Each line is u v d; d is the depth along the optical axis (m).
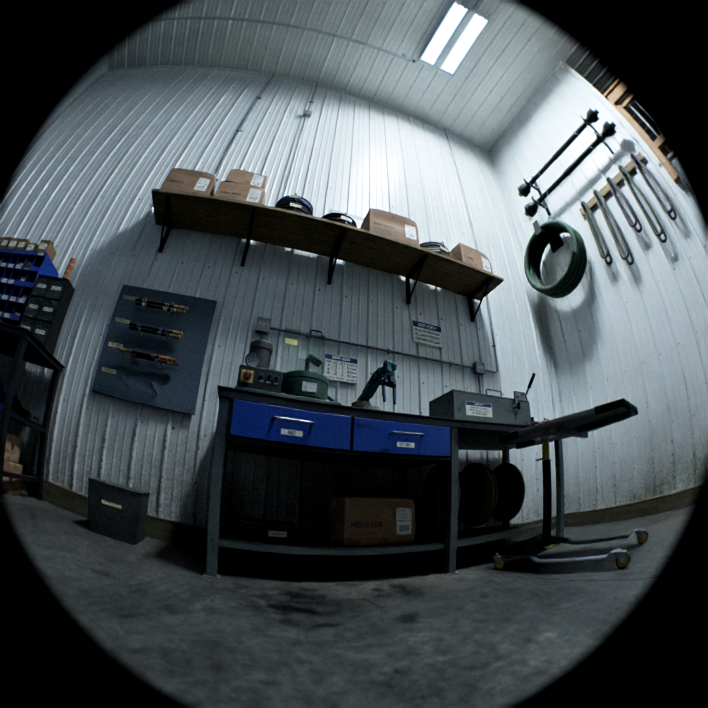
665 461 1.756
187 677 0.366
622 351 2.468
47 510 1.215
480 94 3.967
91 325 1.989
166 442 1.932
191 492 1.893
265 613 0.868
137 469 1.809
